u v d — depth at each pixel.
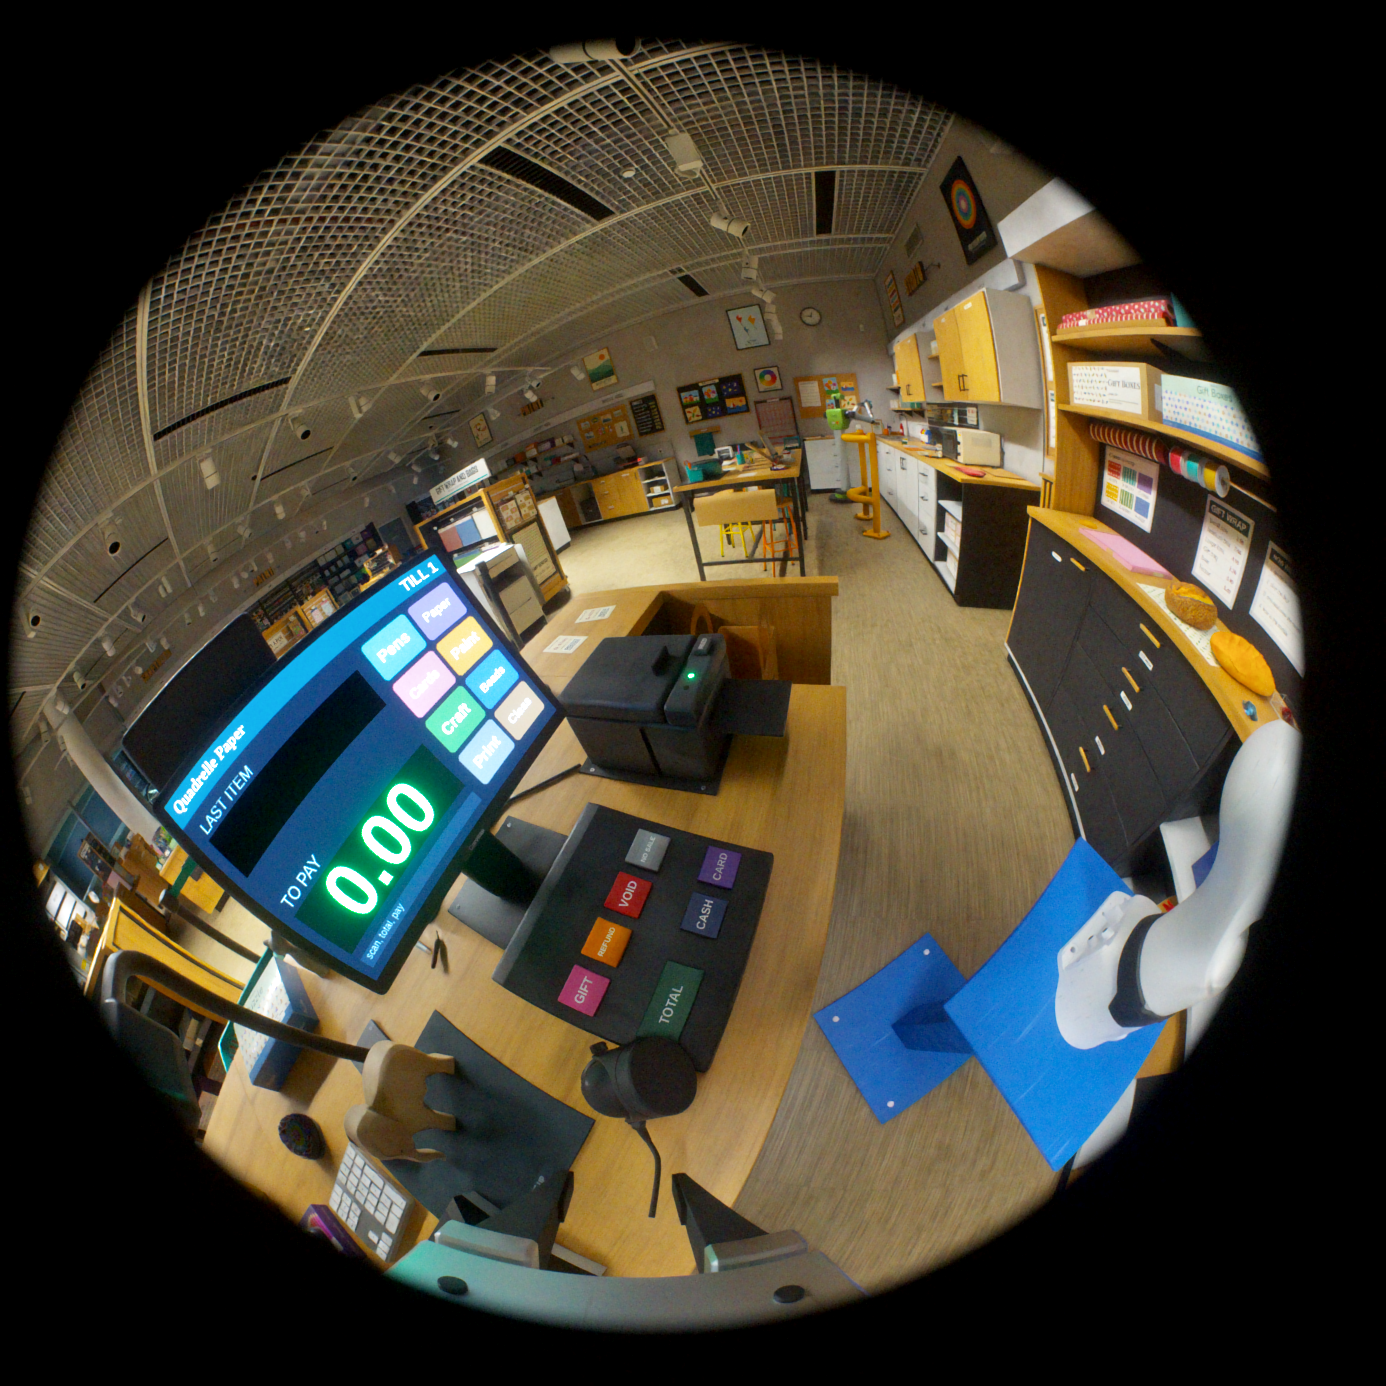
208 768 0.127
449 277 1.507
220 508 2.449
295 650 0.200
